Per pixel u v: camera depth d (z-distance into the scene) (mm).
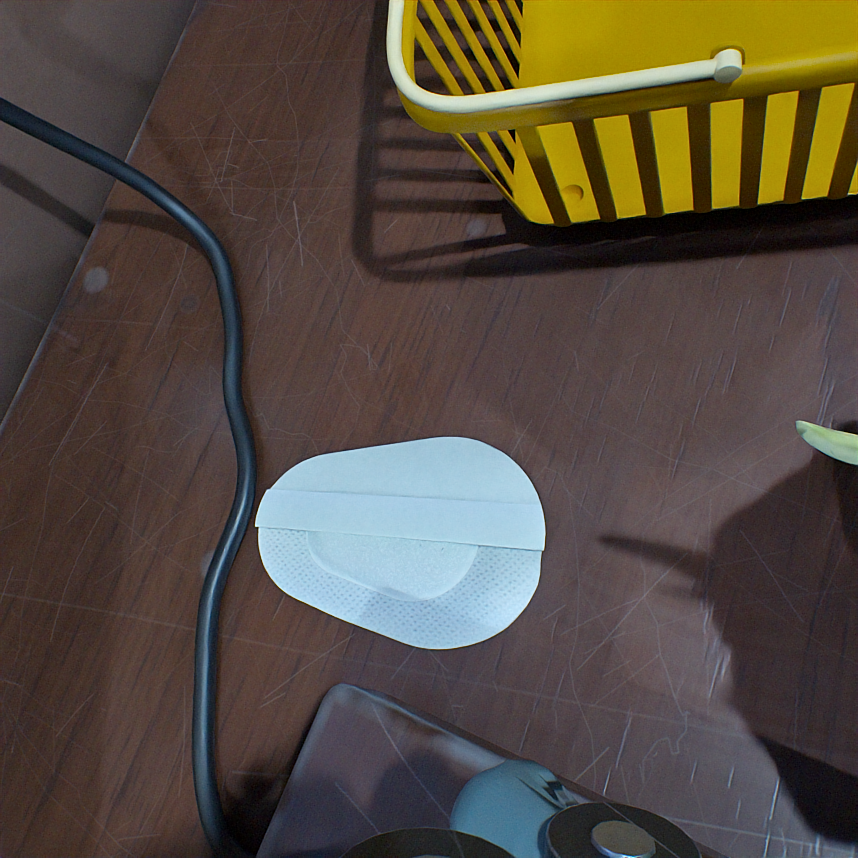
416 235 289
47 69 309
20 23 297
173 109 334
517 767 121
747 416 243
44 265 325
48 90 311
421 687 244
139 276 314
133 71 342
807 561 228
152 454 290
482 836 114
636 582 237
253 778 248
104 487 291
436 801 199
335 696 213
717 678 225
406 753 204
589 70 287
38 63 306
